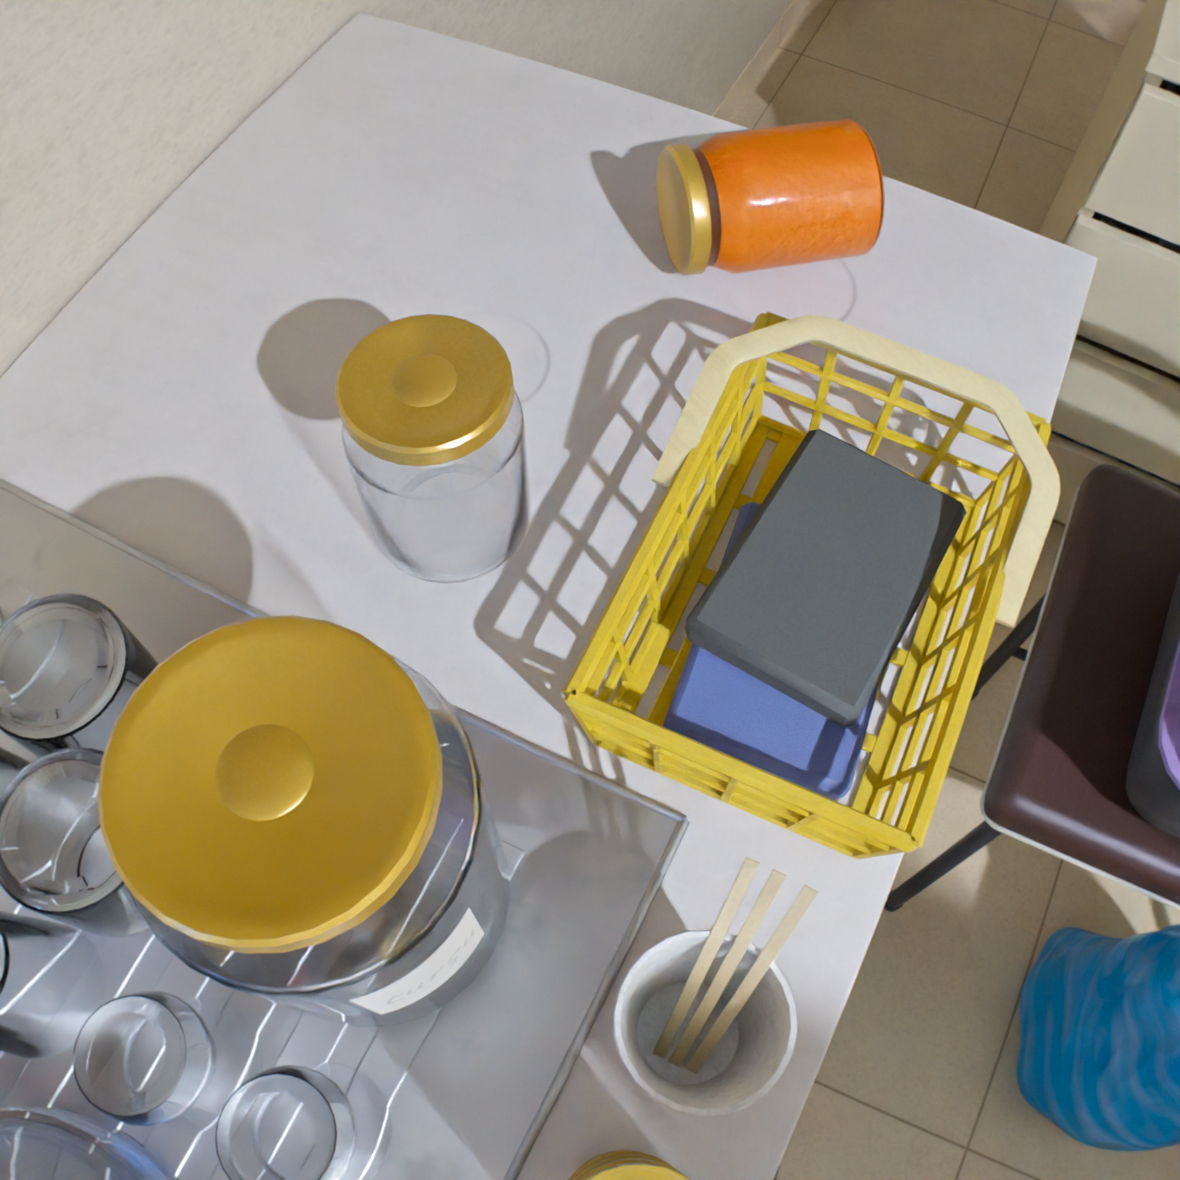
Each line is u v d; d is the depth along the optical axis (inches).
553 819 20.96
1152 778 31.04
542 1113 18.32
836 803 17.91
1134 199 43.19
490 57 32.10
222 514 24.18
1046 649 37.95
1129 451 55.73
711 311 27.23
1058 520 63.34
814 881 20.57
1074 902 54.84
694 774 20.18
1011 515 20.74
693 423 21.28
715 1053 18.87
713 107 78.07
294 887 12.27
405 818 12.64
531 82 31.51
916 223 28.99
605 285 27.58
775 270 27.97
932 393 26.17
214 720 13.21
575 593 23.40
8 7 21.49
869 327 27.12
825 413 24.25
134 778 12.82
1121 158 41.89
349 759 13.02
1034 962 53.36
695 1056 18.44
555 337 26.72
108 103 25.56
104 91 25.24
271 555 23.71
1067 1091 43.95
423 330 20.26
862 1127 49.60
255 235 28.33
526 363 26.32
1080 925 54.26
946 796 57.59
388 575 23.53
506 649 22.76
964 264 28.31
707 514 24.09
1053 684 37.03
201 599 23.04
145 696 13.28
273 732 13.11
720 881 20.55
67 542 23.64
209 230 28.42
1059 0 93.61
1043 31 90.95
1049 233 57.27
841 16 90.53
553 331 26.81
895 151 81.87
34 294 26.14
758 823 21.10
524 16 44.39
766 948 16.59
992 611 19.65
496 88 31.36
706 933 16.95
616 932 19.96
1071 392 54.35
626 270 27.84
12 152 23.45
